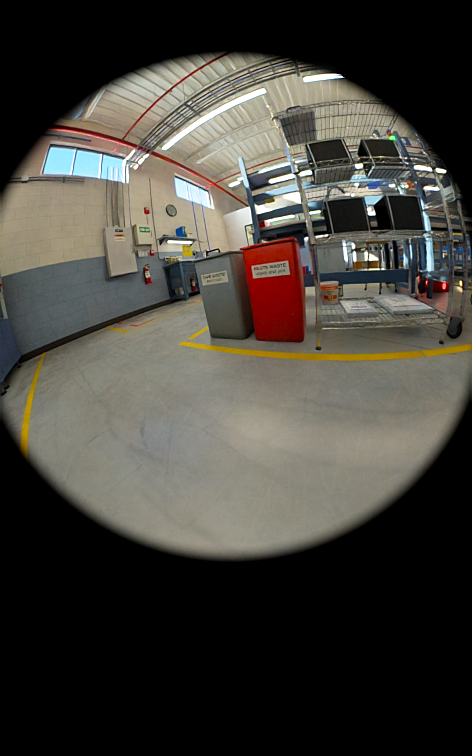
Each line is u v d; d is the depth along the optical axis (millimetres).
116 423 390
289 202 1323
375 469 134
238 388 560
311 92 1080
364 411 298
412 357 379
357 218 521
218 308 1006
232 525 112
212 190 4920
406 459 104
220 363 761
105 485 155
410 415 196
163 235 3038
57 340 1382
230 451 304
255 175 1373
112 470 208
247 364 713
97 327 1986
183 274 3042
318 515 97
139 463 253
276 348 804
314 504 124
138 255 2650
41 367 779
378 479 108
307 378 526
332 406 366
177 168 3370
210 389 577
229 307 963
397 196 359
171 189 3291
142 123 1671
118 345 1212
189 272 3186
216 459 283
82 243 1714
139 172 2404
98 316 2017
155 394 566
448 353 258
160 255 3169
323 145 440
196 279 4131
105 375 721
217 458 286
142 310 2780
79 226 1616
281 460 253
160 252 3166
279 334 850
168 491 187
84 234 1719
